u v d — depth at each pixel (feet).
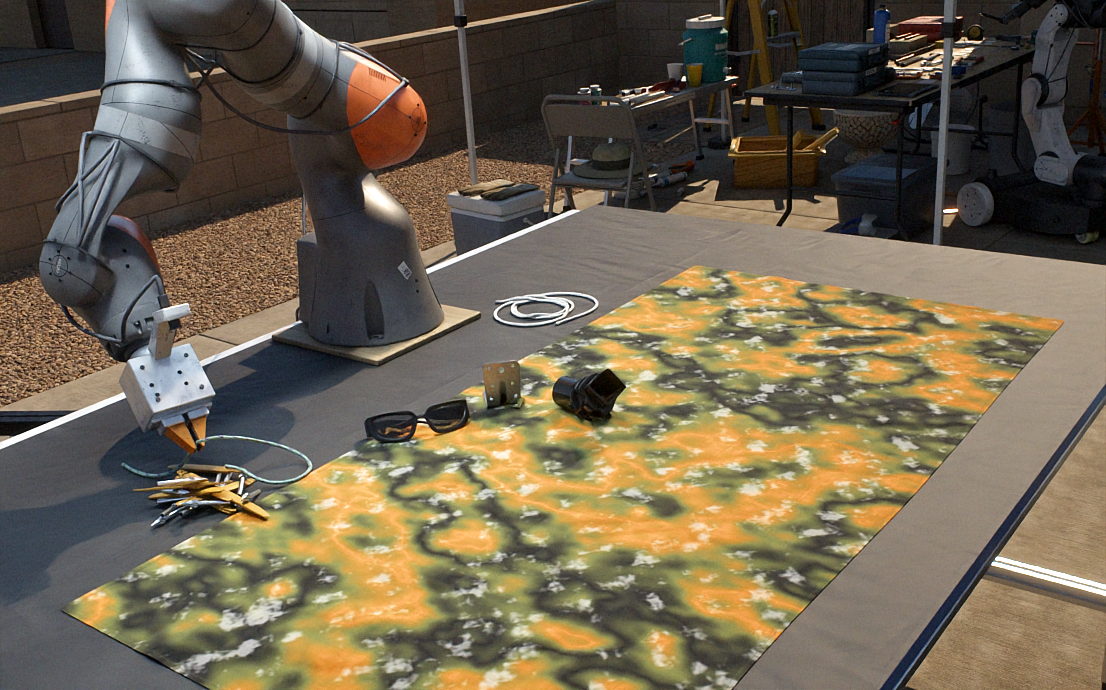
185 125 5.244
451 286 7.669
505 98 28.277
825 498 4.750
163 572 4.539
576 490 4.941
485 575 4.368
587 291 7.398
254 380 6.350
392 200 6.741
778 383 5.856
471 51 27.085
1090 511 10.184
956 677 8.220
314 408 5.944
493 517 4.777
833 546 4.408
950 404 5.502
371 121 6.158
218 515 4.951
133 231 5.352
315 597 4.307
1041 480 4.899
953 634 8.681
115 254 5.186
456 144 27.178
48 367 15.115
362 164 6.443
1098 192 16.974
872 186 17.439
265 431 5.719
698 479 4.969
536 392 5.943
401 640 4.020
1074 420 5.275
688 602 4.125
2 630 4.243
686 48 22.315
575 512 4.767
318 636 4.075
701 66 21.861
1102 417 11.868
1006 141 20.644
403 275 6.660
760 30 24.798
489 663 3.867
